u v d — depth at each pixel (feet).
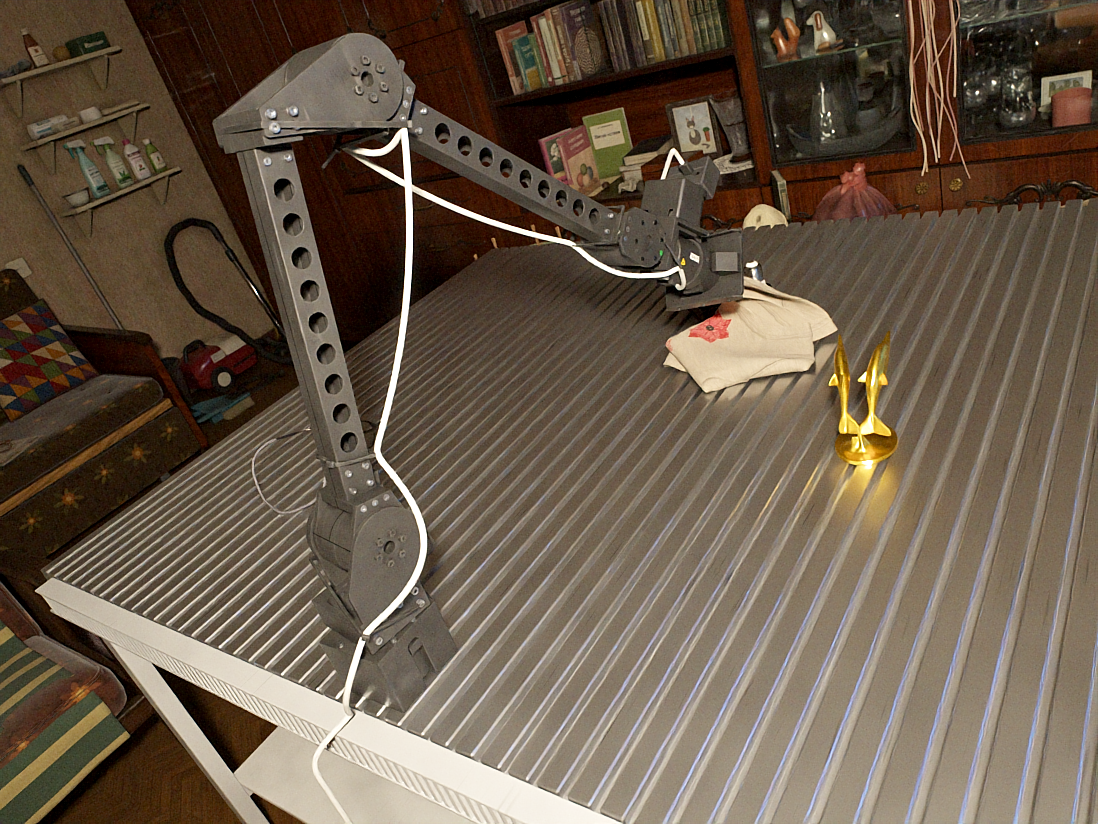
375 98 2.125
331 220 11.551
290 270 2.126
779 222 6.252
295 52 10.119
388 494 2.377
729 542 2.710
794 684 2.150
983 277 3.752
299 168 11.318
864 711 2.019
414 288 11.348
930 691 2.010
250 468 4.354
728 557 2.649
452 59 8.861
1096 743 1.813
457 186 9.847
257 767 4.974
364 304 12.202
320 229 11.805
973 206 6.728
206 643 3.123
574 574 2.807
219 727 6.508
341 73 2.060
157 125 13.277
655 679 2.306
